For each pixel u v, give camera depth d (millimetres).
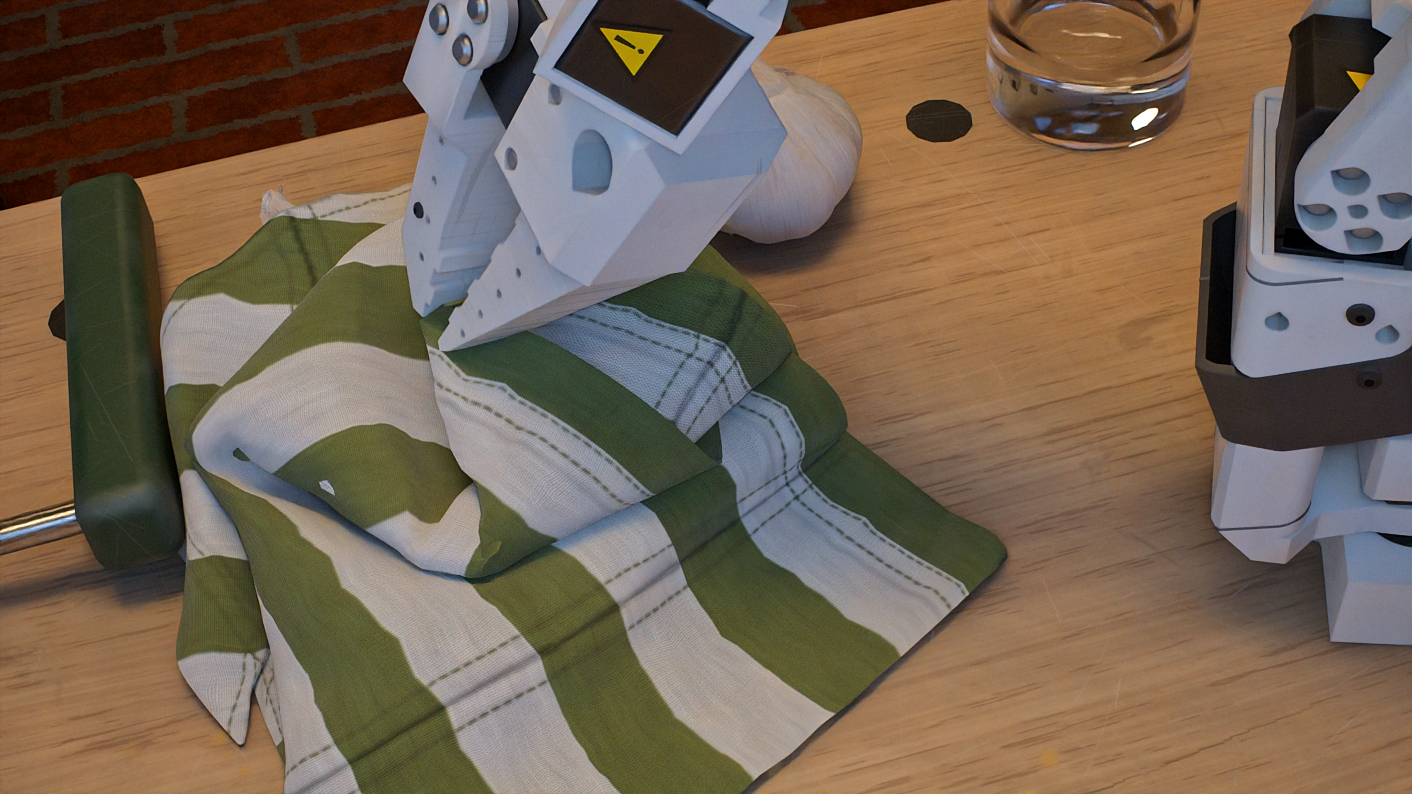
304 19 2101
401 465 430
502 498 419
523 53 385
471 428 431
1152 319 505
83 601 460
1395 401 372
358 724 404
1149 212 532
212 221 550
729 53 339
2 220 555
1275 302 361
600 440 427
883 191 543
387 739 401
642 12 336
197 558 442
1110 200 536
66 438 496
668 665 432
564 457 424
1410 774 410
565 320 448
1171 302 508
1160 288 512
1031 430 481
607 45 342
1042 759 418
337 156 565
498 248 409
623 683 425
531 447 425
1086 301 510
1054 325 505
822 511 464
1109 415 483
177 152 1962
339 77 2028
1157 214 531
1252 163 376
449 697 404
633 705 424
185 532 469
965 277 518
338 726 405
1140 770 415
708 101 347
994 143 554
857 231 532
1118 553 455
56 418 501
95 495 437
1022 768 417
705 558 449
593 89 351
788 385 468
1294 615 440
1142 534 458
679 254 391
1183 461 472
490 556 419
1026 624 443
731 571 451
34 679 446
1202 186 538
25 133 1999
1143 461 473
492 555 419
